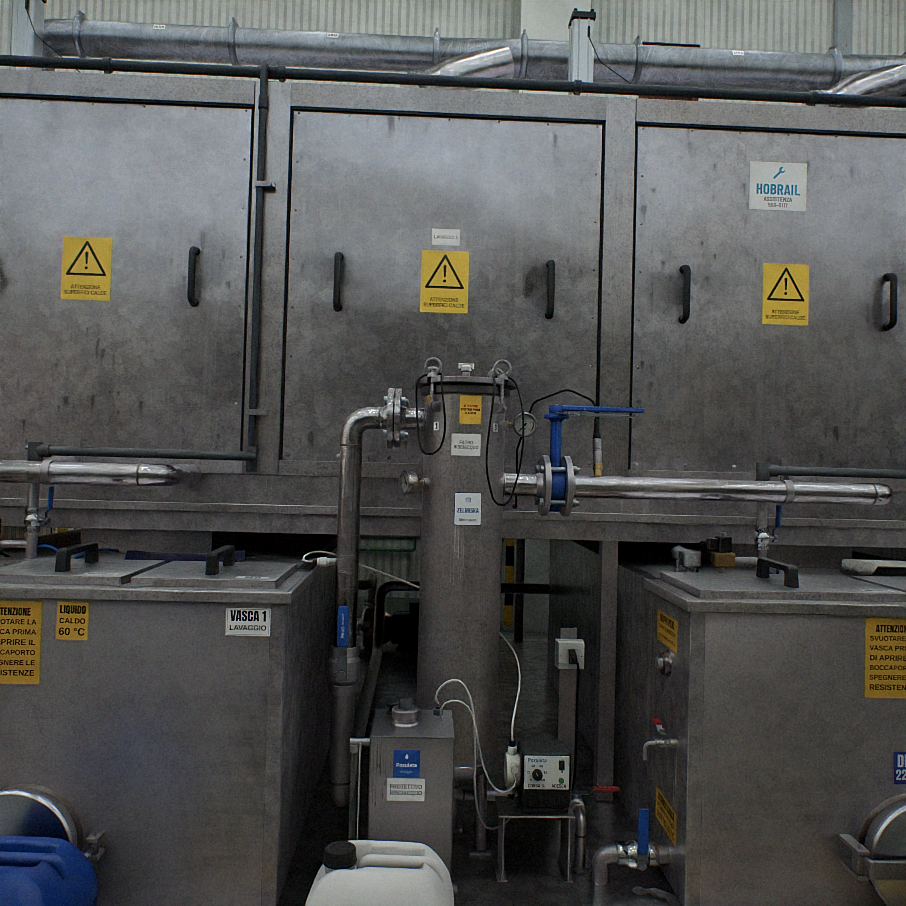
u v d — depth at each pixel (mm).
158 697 1766
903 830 1748
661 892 1878
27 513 2116
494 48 3441
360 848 1626
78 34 3376
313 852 2025
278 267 2368
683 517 2395
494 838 2128
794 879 1813
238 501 2352
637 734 2224
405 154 2397
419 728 1834
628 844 1923
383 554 5942
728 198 2434
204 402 2356
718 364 2421
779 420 2425
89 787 1755
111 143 2362
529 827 2199
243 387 2354
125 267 2355
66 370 2341
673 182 2428
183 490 2347
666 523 2408
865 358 2440
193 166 2370
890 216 2453
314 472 2357
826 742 1824
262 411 2322
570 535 2396
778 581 2027
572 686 2343
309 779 2252
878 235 2450
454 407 2024
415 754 1774
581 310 2408
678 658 1892
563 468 2086
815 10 6179
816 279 2439
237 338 2364
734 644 1821
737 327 2426
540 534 2392
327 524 2367
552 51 3454
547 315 2381
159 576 1822
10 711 1752
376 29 6042
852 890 1818
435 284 2391
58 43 3401
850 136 2454
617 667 2469
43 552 2382
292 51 3432
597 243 2414
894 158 2458
